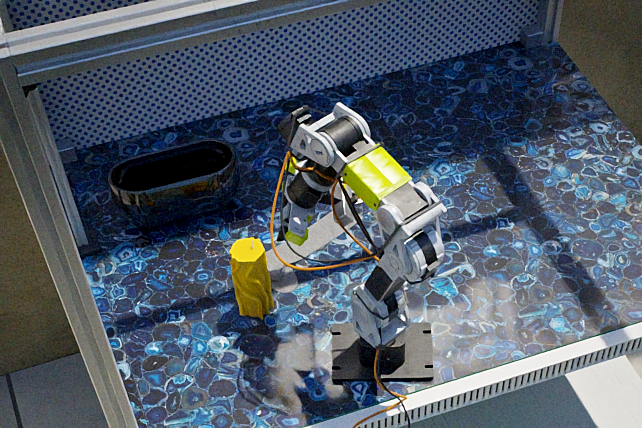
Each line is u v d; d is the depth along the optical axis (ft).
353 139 4.988
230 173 6.552
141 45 3.602
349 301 6.297
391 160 4.977
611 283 6.351
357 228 6.659
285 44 7.085
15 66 3.522
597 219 6.674
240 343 6.118
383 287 5.361
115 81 6.840
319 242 6.580
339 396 5.881
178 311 6.270
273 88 7.332
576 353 6.049
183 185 6.461
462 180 6.906
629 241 6.556
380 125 7.245
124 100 6.976
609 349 6.128
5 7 6.056
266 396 5.889
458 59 7.666
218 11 3.598
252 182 6.925
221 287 6.379
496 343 6.089
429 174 6.945
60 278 4.290
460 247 6.547
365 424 5.791
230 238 6.623
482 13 7.474
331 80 7.458
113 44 3.586
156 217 6.554
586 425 7.808
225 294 6.345
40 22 6.340
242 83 7.207
